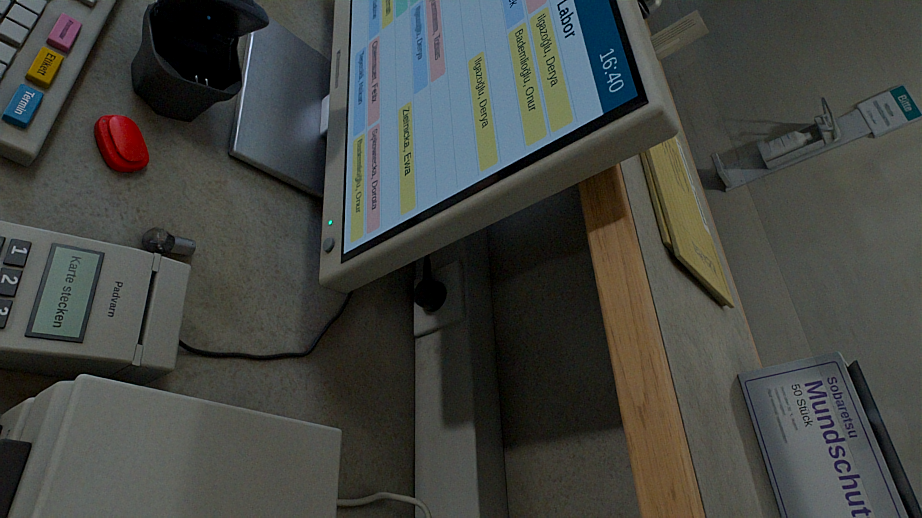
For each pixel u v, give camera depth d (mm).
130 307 401
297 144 667
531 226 741
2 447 283
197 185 553
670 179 525
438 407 652
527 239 736
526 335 678
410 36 565
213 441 341
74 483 279
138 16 571
